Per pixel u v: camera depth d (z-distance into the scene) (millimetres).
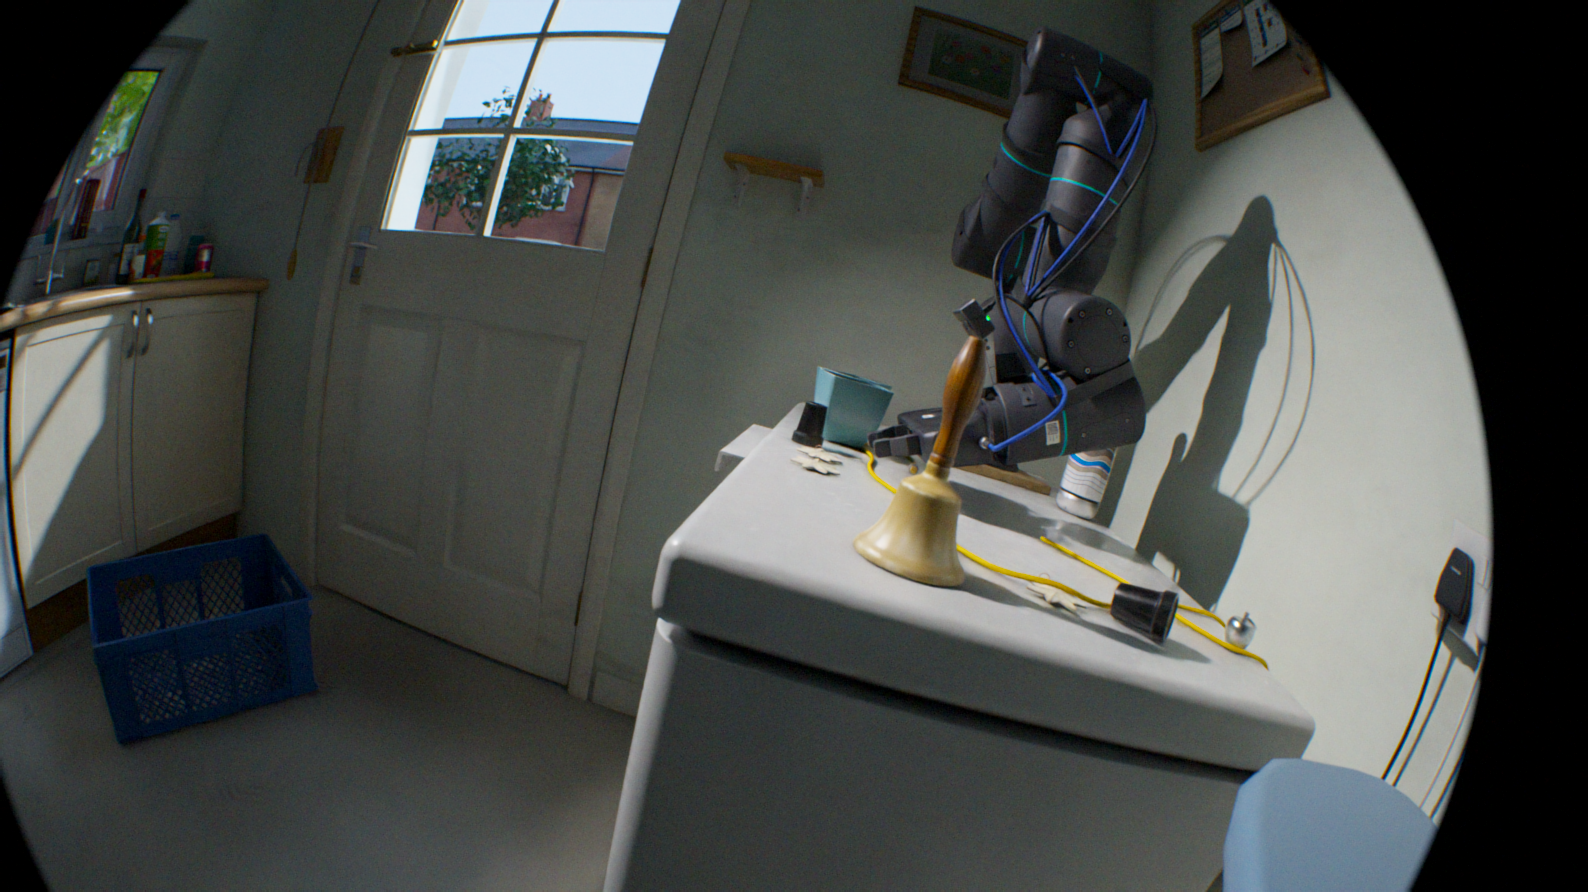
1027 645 367
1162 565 862
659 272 1321
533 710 1550
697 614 393
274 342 1557
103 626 1024
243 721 1128
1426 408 286
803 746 406
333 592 1755
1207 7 591
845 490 620
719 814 434
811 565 397
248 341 1543
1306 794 177
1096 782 379
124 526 1194
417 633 1709
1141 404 645
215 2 879
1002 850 406
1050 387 650
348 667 1461
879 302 1277
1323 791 179
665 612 398
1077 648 370
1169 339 949
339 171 1375
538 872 1078
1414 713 246
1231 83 598
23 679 748
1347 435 440
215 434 1523
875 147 1178
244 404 1617
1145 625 419
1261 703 350
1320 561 473
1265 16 382
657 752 428
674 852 452
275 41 1252
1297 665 478
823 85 1151
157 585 1168
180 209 1392
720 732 414
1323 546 472
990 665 370
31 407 722
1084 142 606
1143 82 553
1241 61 536
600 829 1235
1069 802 386
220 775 957
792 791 418
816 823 423
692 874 456
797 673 405
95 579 982
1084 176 626
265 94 1322
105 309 907
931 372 1298
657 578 397
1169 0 758
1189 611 541
